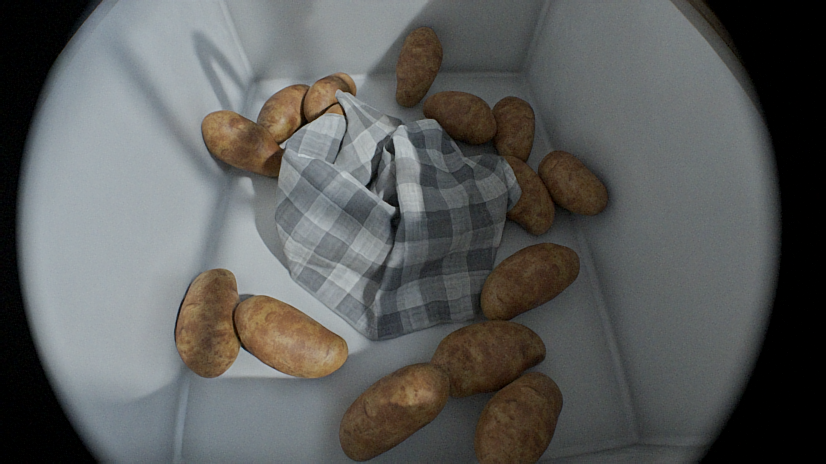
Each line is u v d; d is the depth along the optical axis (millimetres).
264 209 390
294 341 270
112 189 226
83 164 198
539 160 427
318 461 268
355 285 342
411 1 409
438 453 272
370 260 317
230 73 423
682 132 226
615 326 314
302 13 414
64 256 180
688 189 224
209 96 371
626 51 278
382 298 322
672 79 229
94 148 208
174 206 303
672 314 241
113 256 224
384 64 490
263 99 483
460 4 414
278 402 291
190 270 325
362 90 491
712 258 204
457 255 351
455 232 323
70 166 187
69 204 186
